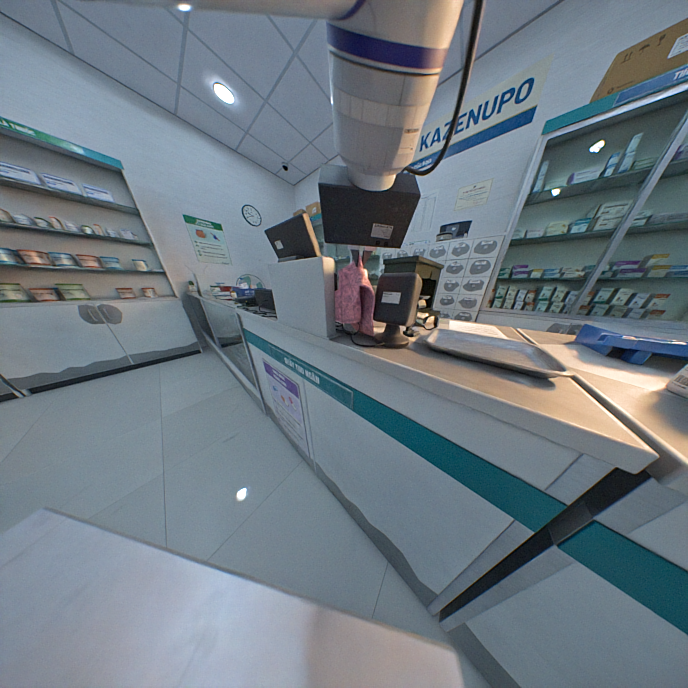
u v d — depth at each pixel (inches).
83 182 56.68
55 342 53.90
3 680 2.44
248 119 69.79
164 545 23.77
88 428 42.04
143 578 3.30
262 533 25.12
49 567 3.40
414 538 15.59
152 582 3.26
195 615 2.95
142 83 57.95
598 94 35.72
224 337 50.98
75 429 41.68
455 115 3.44
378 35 3.60
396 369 10.26
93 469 33.03
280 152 86.92
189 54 50.23
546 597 8.86
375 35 3.60
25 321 49.35
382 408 12.68
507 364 9.44
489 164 54.43
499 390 7.75
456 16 3.77
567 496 6.87
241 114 67.79
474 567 11.58
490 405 7.39
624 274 40.13
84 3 41.39
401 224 8.40
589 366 10.49
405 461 13.04
